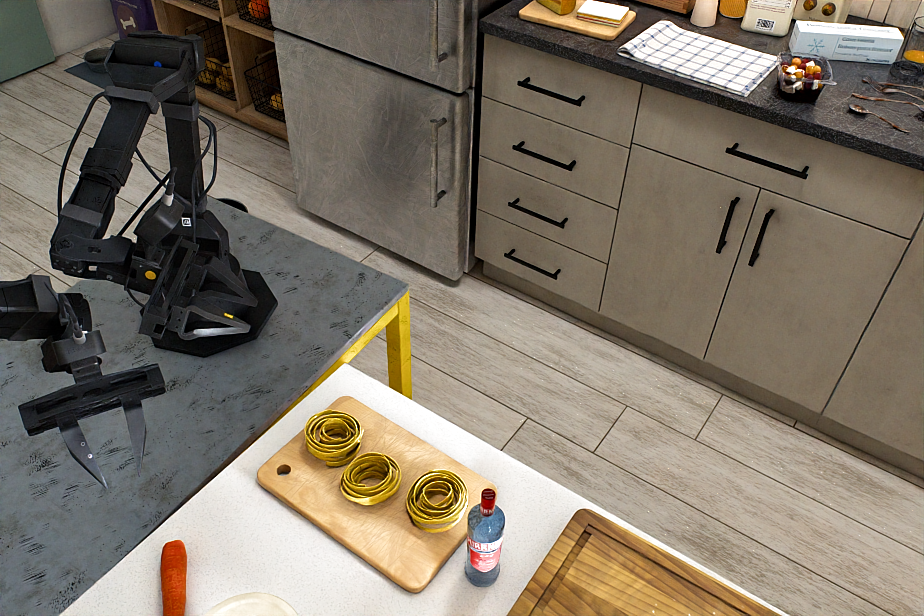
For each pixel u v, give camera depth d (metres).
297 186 2.802
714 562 1.930
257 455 1.029
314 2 2.262
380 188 2.545
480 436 2.192
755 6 1.968
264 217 2.901
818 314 1.956
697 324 2.193
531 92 2.087
